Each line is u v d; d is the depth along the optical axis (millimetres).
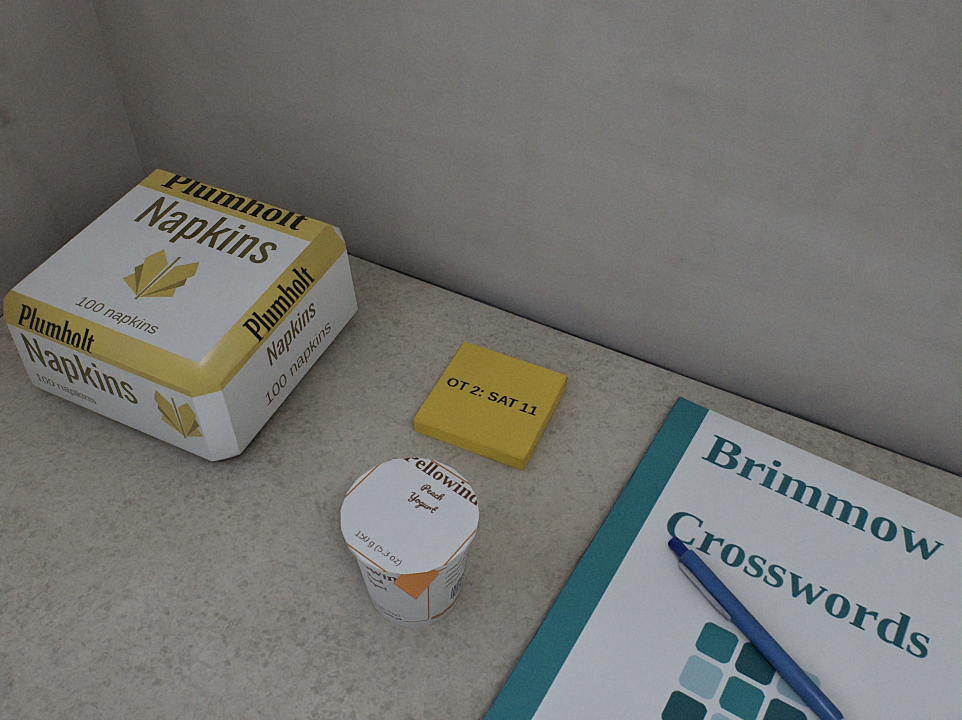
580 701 470
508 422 589
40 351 569
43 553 534
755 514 548
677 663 485
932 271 512
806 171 508
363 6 572
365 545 458
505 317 671
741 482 564
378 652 497
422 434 597
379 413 609
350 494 478
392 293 686
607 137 553
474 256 672
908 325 542
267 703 477
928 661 488
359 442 592
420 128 616
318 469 577
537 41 532
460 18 545
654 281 609
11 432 593
